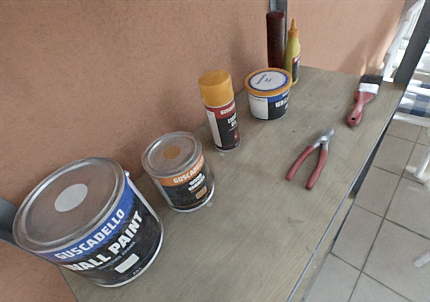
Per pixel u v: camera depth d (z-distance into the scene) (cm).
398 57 191.4
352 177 43.8
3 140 32.9
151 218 38.7
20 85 32.1
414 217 143.5
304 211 40.8
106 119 43.3
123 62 41.6
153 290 36.1
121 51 40.6
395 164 171.7
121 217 30.8
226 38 59.2
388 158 176.4
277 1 68.1
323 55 115.5
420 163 155.0
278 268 35.2
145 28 42.3
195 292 34.9
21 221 29.7
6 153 33.8
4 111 31.8
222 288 34.6
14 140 33.9
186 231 42.0
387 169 170.0
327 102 60.4
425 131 188.0
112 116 43.9
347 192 42.1
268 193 44.6
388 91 59.2
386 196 155.9
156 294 35.6
